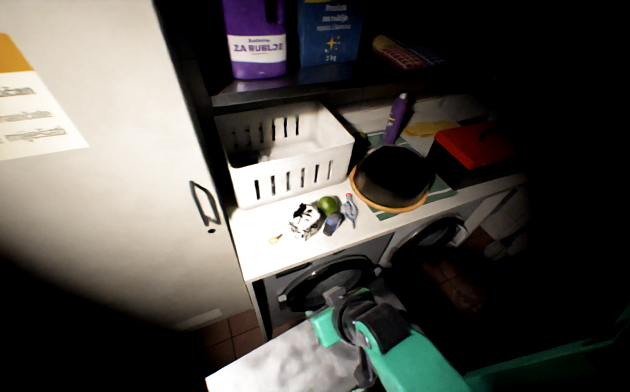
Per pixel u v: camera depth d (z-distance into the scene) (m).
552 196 1.592
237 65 0.659
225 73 0.708
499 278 1.683
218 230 0.859
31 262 0.655
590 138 1.365
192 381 1.297
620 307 1.290
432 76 0.867
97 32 0.400
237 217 0.890
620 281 1.402
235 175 0.778
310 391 0.643
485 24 1.250
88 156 0.526
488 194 1.065
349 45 0.794
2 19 0.353
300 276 1.086
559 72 1.411
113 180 0.585
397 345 0.296
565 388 1.401
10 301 0.752
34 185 0.525
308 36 0.717
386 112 1.382
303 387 0.648
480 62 0.922
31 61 0.394
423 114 1.465
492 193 1.072
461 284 1.762
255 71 0.678
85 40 0.401
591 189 1.414
